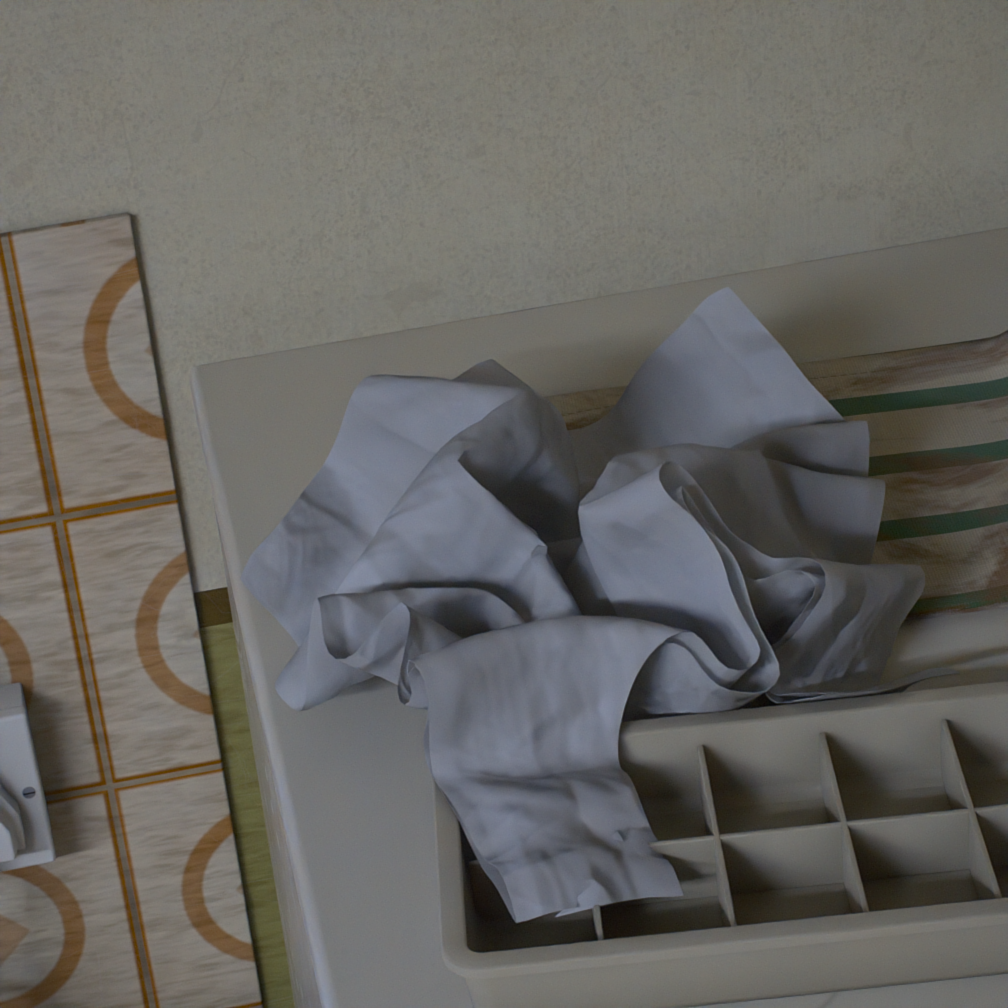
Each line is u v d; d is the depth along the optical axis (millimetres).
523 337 1296
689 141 1343
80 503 1366
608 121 1330
